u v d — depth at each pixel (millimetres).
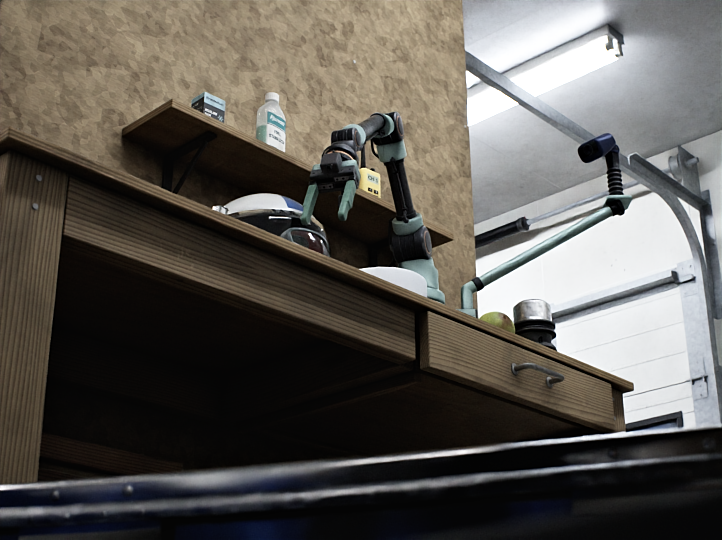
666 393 4789
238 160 2380
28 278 1381
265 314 1698
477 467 663
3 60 2117
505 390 2029
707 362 4651
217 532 706
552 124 4213
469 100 4707
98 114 2255
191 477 714
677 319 4854
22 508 738
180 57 2471
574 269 5376
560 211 5387
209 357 2150
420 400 2106
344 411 2166
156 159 2338
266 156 2366
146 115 2237
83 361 2016
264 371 2162
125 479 727
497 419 2228
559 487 640
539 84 4535
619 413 2342
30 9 2197
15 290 1362
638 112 4891
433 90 3175
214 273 1614
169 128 2256
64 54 2231
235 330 2018
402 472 675
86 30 2291
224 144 2317
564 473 643
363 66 2962
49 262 1410
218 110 2357
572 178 5445
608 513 174
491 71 3950
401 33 3136
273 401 2119
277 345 2091
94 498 728
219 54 2567
